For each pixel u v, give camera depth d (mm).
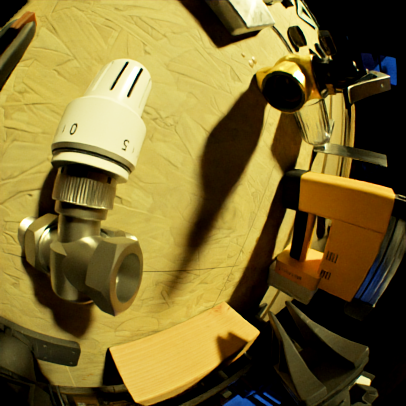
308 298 259
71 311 107
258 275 325
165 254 163
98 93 57
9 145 51
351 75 79
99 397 676
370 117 2359
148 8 68
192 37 106
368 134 2987
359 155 252
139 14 68
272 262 354
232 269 250
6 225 60
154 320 179
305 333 125
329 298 2652
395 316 699
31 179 71
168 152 135
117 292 68
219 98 148
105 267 51
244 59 150
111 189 72
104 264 52
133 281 75
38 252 54
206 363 145
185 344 171
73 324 109
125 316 150
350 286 184
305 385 55
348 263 187
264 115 197
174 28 93
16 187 64
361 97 74
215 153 166
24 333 56
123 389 900
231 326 207
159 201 143
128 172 81
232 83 152
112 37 69
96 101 52
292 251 292
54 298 94
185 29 98
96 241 62
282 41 182
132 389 89
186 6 84
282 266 299
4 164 52
